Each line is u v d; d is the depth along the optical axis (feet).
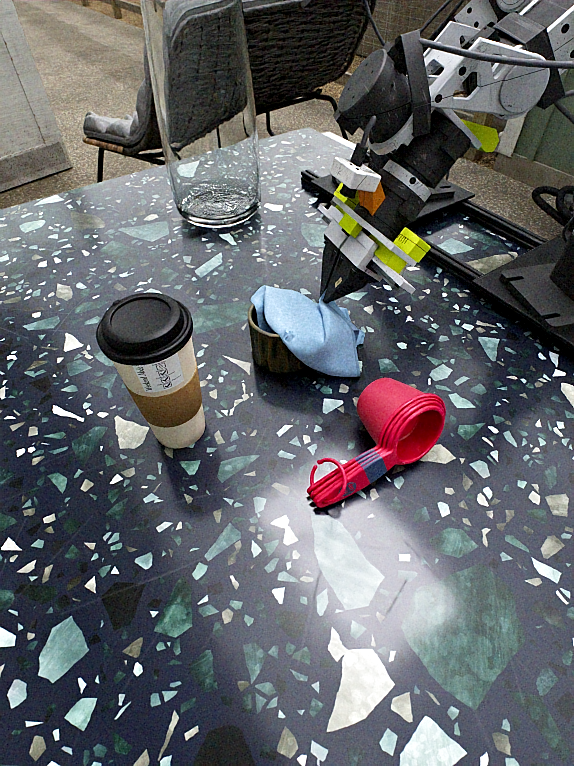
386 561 1.300
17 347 1.910
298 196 2.833
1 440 1.586
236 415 1.661
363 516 1.393
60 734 1.026
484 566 1.288
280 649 1.148
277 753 1.005
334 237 1.620
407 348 1.898
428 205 2.576
